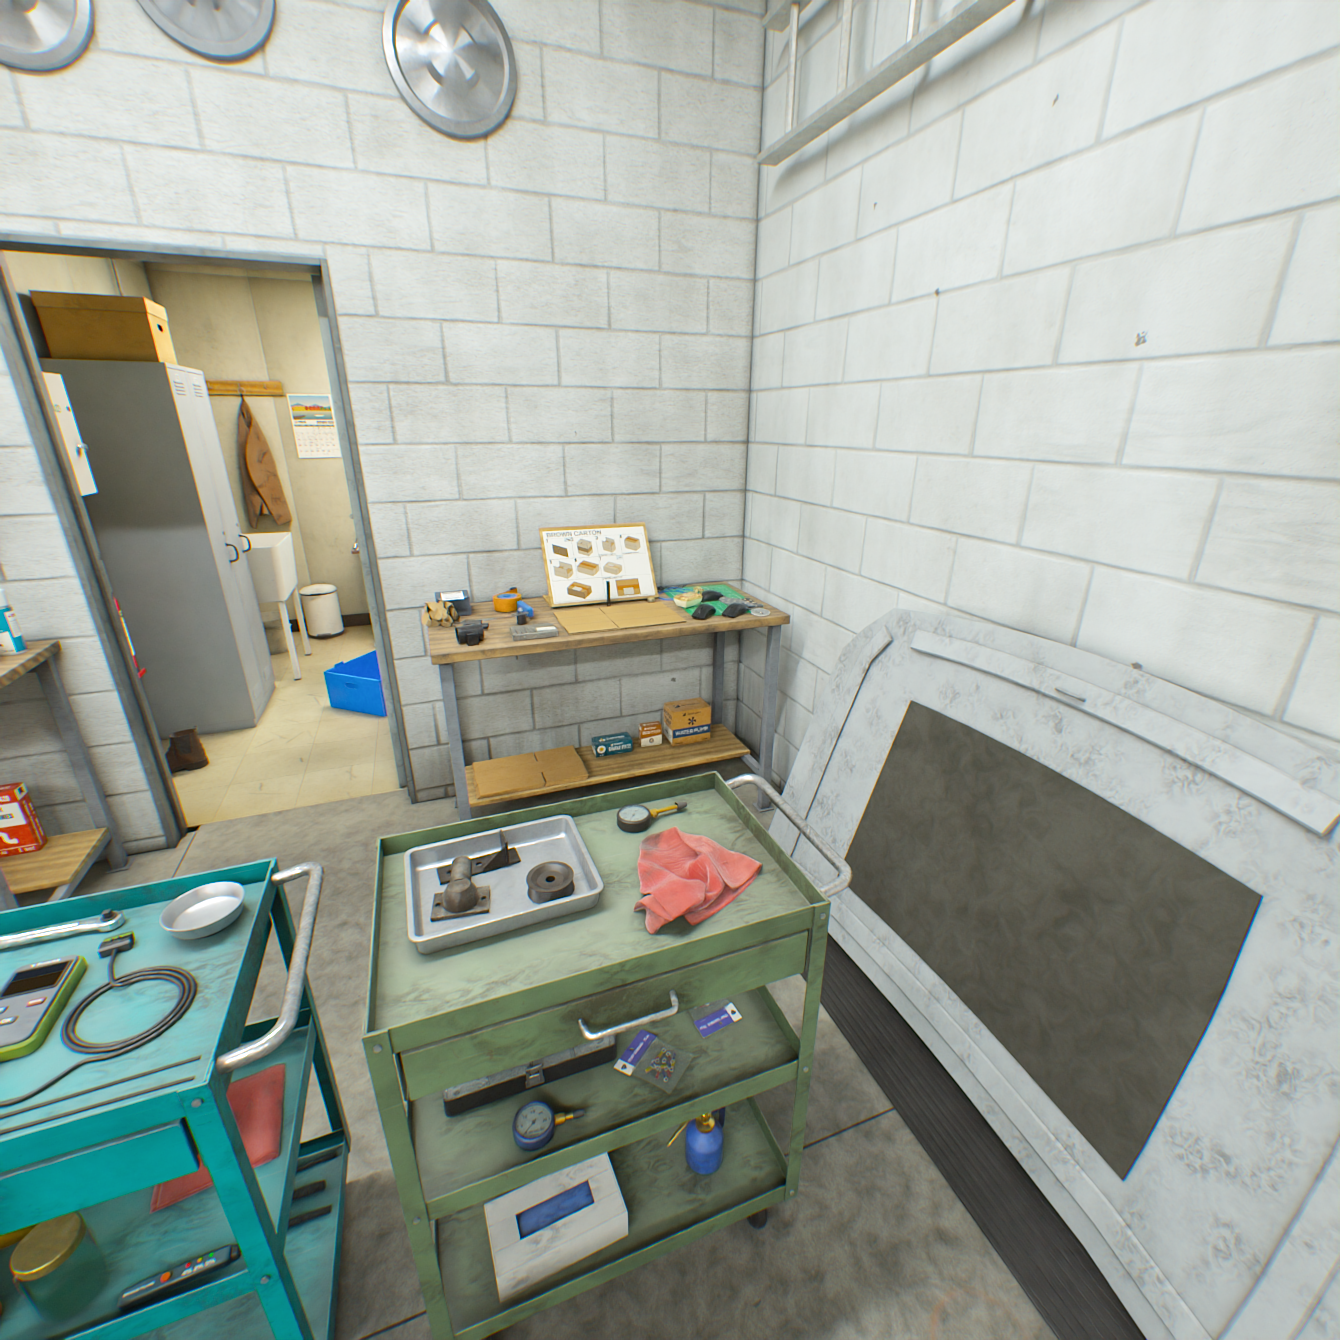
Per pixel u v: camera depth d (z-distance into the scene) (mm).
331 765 3130
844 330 2111
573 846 1199
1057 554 1503
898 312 1876
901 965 1803
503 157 2153
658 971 941
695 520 2841
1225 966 1147
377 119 2006
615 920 1039
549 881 1105
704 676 3136
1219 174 1120
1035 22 1390
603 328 2443
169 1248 912
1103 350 1343
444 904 1042
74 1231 835
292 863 2439
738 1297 1239
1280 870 1092
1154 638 1321
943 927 1699
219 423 4470
